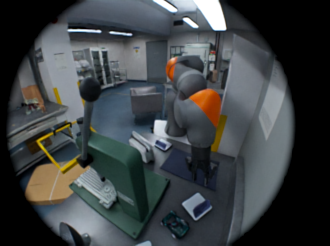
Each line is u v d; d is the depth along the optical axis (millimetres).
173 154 865
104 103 4398
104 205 531
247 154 593
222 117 849
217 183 664
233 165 663
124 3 2922
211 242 422
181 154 856
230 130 862
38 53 1788
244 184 506
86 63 4840
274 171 290
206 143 441
